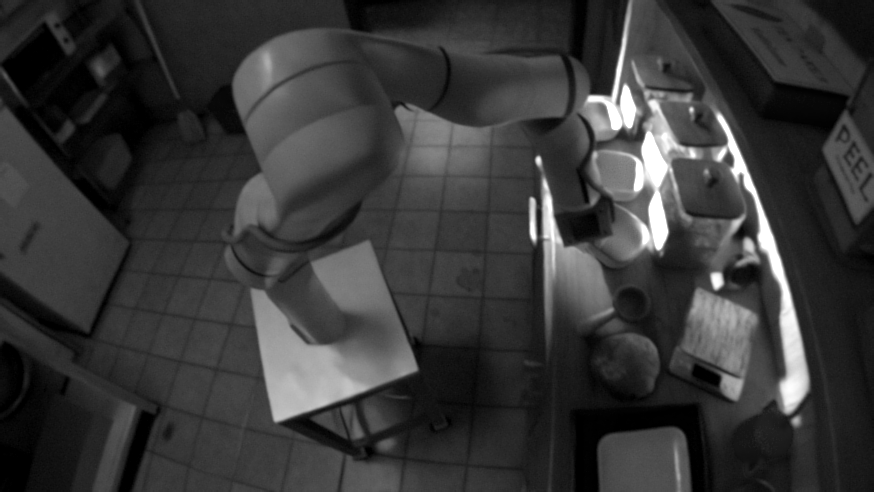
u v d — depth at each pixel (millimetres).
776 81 325
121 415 1296
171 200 2134
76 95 1985
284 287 686
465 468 1233
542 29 2587
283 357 838
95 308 1702
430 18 2843
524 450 1239
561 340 620
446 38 2640
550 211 758
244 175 2140
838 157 256
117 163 2041
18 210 1259
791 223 296
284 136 222
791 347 496
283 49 220
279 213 272
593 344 608
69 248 1546
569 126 486
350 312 878
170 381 1521
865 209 223
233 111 2156
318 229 352
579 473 502
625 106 808
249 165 2180
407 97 333
